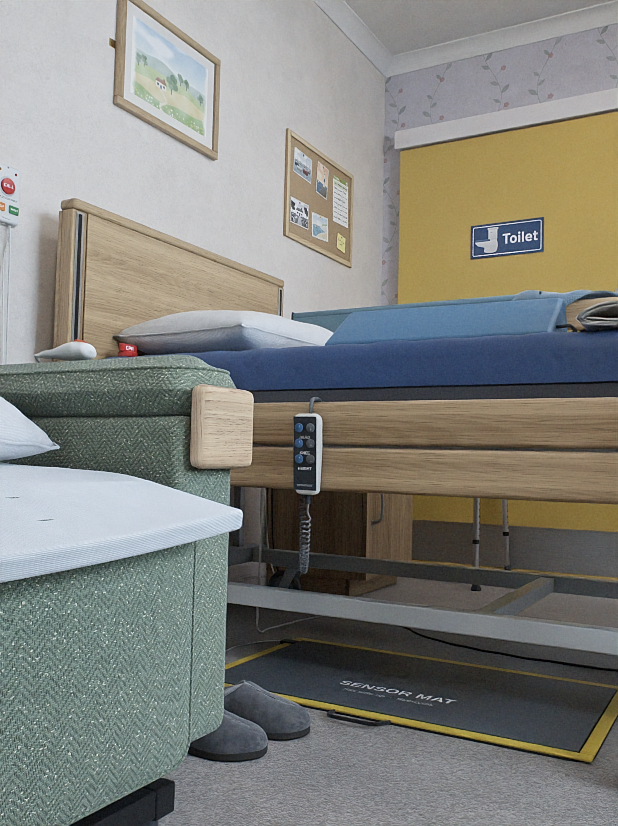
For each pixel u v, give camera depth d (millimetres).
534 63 3705
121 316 2159
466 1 3510
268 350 1797
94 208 2070
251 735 1318
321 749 1374
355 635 2263
